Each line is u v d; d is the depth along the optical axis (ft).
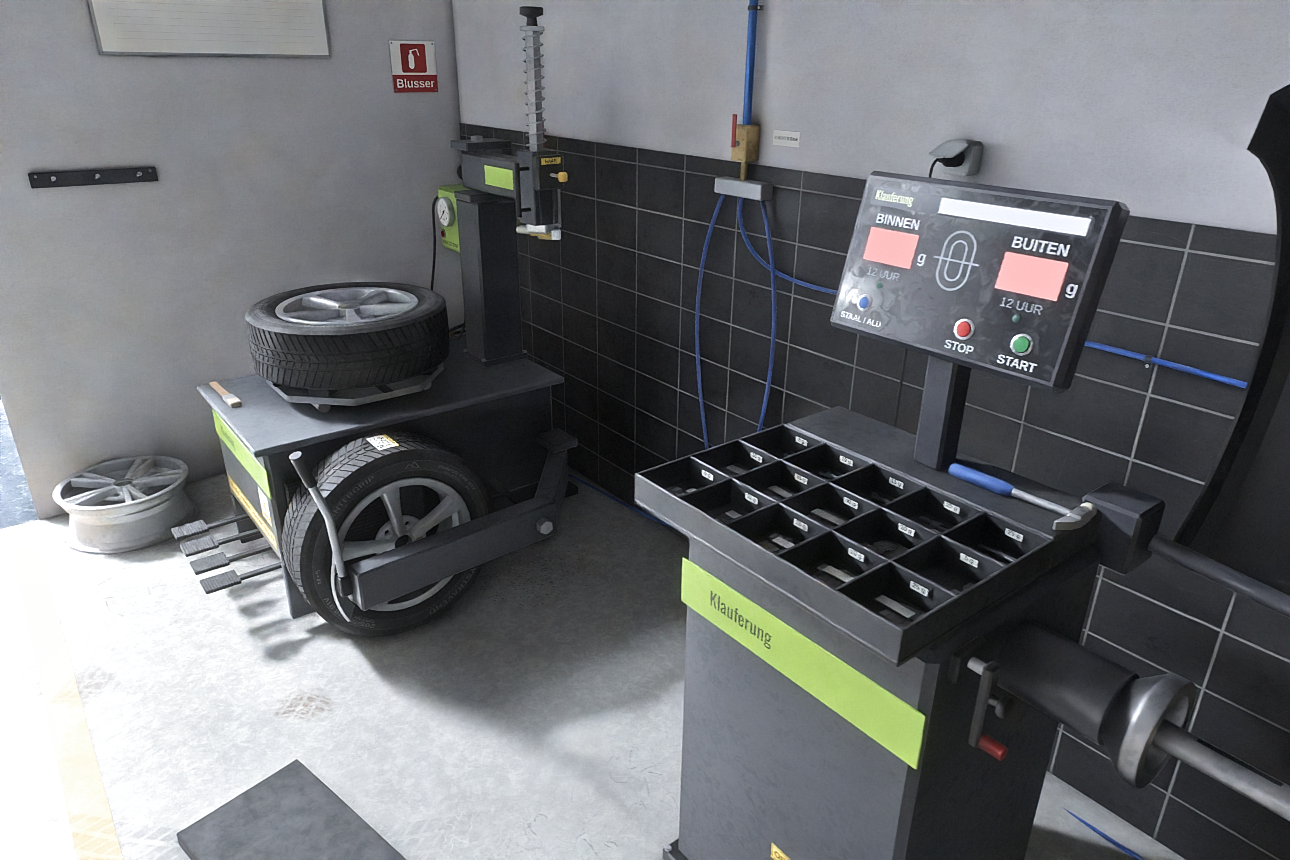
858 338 7.765
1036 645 4.350
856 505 5.025
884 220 5.218
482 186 9.363
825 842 4.957
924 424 5.310
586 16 9.791
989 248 4.714
